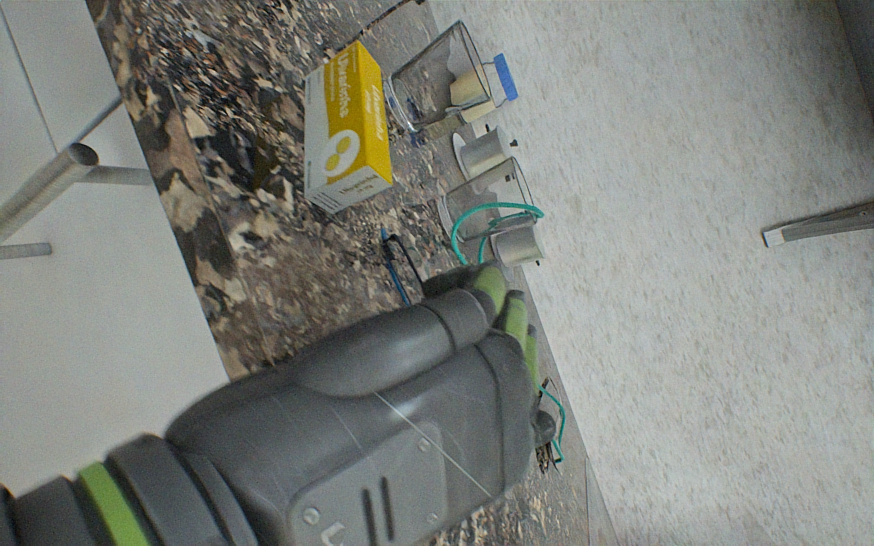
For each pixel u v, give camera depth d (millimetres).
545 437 175
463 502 110
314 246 184
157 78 141
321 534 80
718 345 601
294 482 79
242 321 145
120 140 215
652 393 650
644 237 615
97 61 211
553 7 610
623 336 652
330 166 184
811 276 544
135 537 61
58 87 228
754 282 570
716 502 640
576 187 641
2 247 238
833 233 498
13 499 67
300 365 95
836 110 506
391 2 451
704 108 559
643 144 595
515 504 312
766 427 595
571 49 610
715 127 557
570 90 621
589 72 606
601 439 695
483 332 114
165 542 62
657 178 595
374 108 197
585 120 620
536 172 661
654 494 676
